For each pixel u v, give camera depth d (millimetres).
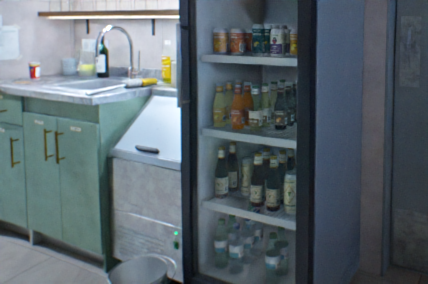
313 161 1481
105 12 2343
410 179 2040
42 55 2707
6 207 2321
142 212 1903
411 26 1963
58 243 2249
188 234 1718
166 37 2534
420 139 2004
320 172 1546
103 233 1994
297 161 1467
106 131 1987
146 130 2012
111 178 1979
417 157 2017
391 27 1958
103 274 2006
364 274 2047
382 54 1949
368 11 1964
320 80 1507
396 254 2097
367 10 1966
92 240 2012
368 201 2033
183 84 1674
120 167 1946
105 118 1979
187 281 1741
